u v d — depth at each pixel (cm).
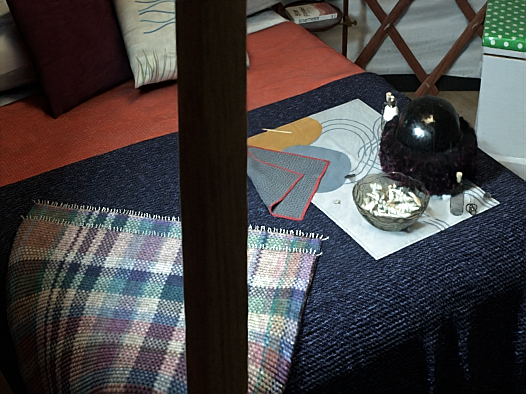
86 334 268.9
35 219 305.1
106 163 331.0
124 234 300.2
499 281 302.0
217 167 111.7
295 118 353.6
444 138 315.0
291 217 308.9
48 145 342.9
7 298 292.0
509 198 317.4
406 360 288.8
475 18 497.3
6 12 370.5
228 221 115.0
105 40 363.1
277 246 297.2
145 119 354.5
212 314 118.3
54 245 296.5
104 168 329.0
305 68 383.6
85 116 356.3
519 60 437.3
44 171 331.0
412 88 517.2
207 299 117.3
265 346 266.9
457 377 301.5
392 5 497.5
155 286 282.6
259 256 292.4
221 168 112.0
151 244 296.6
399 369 288.4
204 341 120.0
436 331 291.6
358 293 283.7
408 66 510.4
